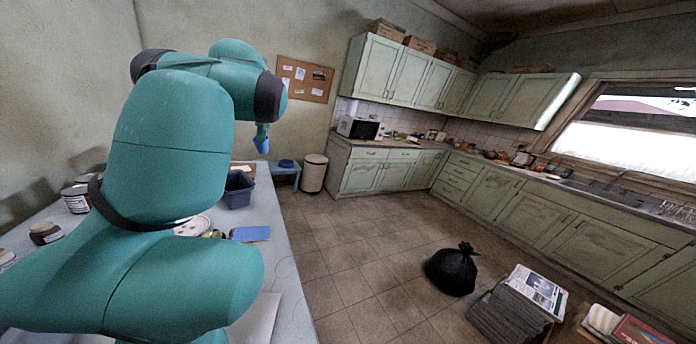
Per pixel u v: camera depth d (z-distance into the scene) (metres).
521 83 2.079
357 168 2.053
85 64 0.866
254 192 0.953
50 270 0.164
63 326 0.165
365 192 2.405
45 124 0.694
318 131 2.279
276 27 1.606
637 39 1.631
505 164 2.055
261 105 0.281
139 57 0.238
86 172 0.877
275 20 1.579
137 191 0.169
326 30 1.769
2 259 0.432
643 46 1.607
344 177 2.039
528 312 0.914
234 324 0.414
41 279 0.163
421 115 2.848
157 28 1.336
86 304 0.166
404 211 2.226
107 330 0.170
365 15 1.839
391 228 1.872
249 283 0.208
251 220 0.755
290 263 0.598
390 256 1.519
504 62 2.464
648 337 0.719
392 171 2.330
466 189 2.332
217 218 0.734
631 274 1.339
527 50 2.265
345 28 1.826
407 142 2.440
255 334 0.403
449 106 2.549
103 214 0.166
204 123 0.194
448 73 2.243
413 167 2.464
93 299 0.167
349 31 1.854
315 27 1.721
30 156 0.646
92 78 0.907
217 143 0.209
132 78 0.239
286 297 0.499
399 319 1.077
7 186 0.583
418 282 1.331
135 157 0.169
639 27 1.624
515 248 1.898
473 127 2.785
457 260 1.264
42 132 0.683
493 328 1.032
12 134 0.595
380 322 1.045
